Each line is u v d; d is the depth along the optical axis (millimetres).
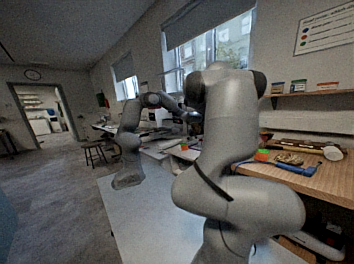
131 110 773
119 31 2116
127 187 827
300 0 777
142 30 1850
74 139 4663
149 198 717
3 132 3107
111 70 3010
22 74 3384
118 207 667
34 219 1338
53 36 2139
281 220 214
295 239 760
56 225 1251
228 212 238
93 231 1166
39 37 2142
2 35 2023
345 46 711
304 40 804
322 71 792
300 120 888
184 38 1466
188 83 339
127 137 742
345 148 730
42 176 2217
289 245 810
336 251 652
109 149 3205
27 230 1218
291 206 216
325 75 788
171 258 433
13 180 2146
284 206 217
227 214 240
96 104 4592
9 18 1672
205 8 1217
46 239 1120
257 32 958
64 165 2603
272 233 228
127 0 1507
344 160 623
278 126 986
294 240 771
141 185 839
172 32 1556
